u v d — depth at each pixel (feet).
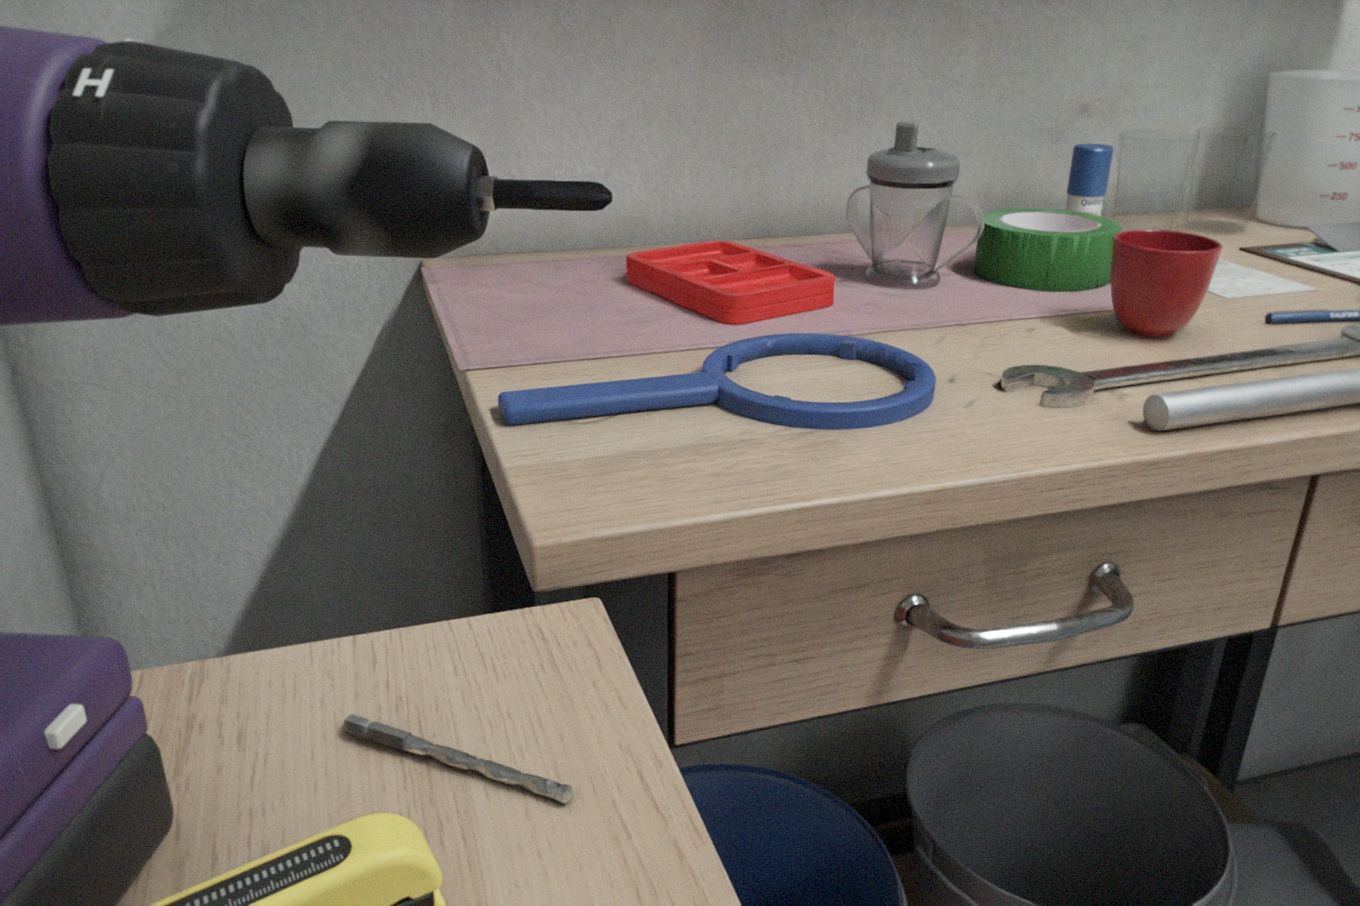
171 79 0.663
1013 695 4.630
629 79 3.114
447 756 1.207
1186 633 2.230
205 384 3.086
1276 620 2.312
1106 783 3.663
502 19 2.947
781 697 1.960
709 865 1.083
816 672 1.962
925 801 3.601
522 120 3.067
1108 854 3.696
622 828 1.128
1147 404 1.967
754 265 2.906
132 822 1.031
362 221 0.689
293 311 3.081
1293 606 2.300
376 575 3.486
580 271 2.998
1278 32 3.726
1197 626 2.232
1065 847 3.799
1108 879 3.707
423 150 0.682
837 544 1.738
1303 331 2.548
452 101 2.990
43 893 0.908
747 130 3.282
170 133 0.649
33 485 2.977
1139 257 2.392
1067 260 2.808
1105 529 2.043
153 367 3.026
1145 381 2.193
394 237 0.696
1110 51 3.556
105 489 3.117
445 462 3.405
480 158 0.714
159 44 2.728
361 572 3.466
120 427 3.062
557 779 1.196
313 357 3.149
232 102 0.680
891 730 4.488
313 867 0.900
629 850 1.100
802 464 1.823
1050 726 3.711
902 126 2.726
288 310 3.076
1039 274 2.835
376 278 3.115
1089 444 1.915
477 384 2.167
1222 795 4.501
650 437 1.925
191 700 1.322
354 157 0.680
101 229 0.657
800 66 3.254
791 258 3.163
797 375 2.236
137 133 0.647
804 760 4.402
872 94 3.360
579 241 3.256
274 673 1.373
